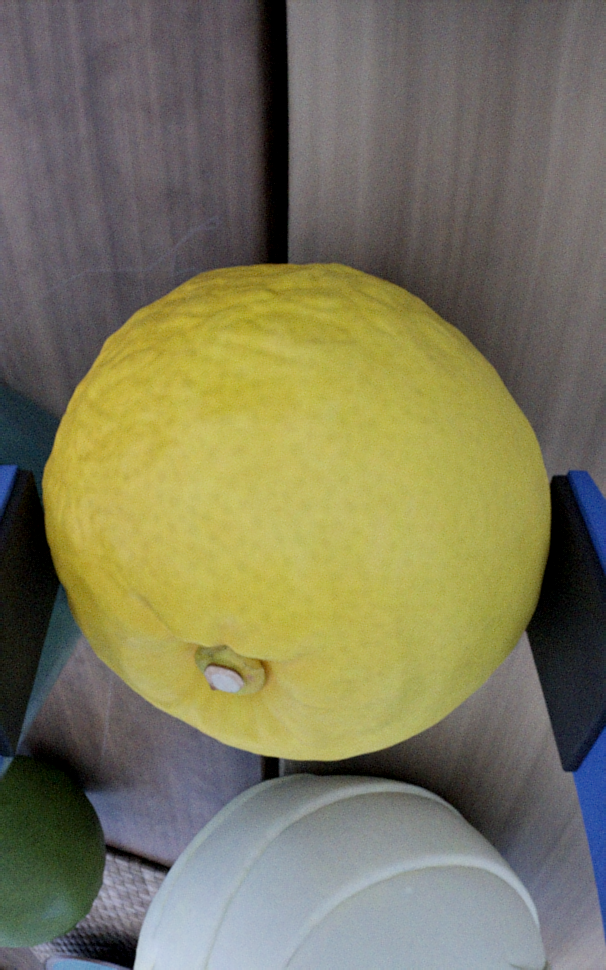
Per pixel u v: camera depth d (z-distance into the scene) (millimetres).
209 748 228
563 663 96
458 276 107
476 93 89
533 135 90
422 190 101
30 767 259
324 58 93
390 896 153
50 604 115
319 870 157
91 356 142
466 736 178
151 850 300
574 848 193
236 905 162
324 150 102
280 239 122
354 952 146
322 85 96
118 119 109
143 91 105
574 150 89
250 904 159
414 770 196
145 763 250
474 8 81
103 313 134
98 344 140
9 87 110
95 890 260
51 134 114
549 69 83
